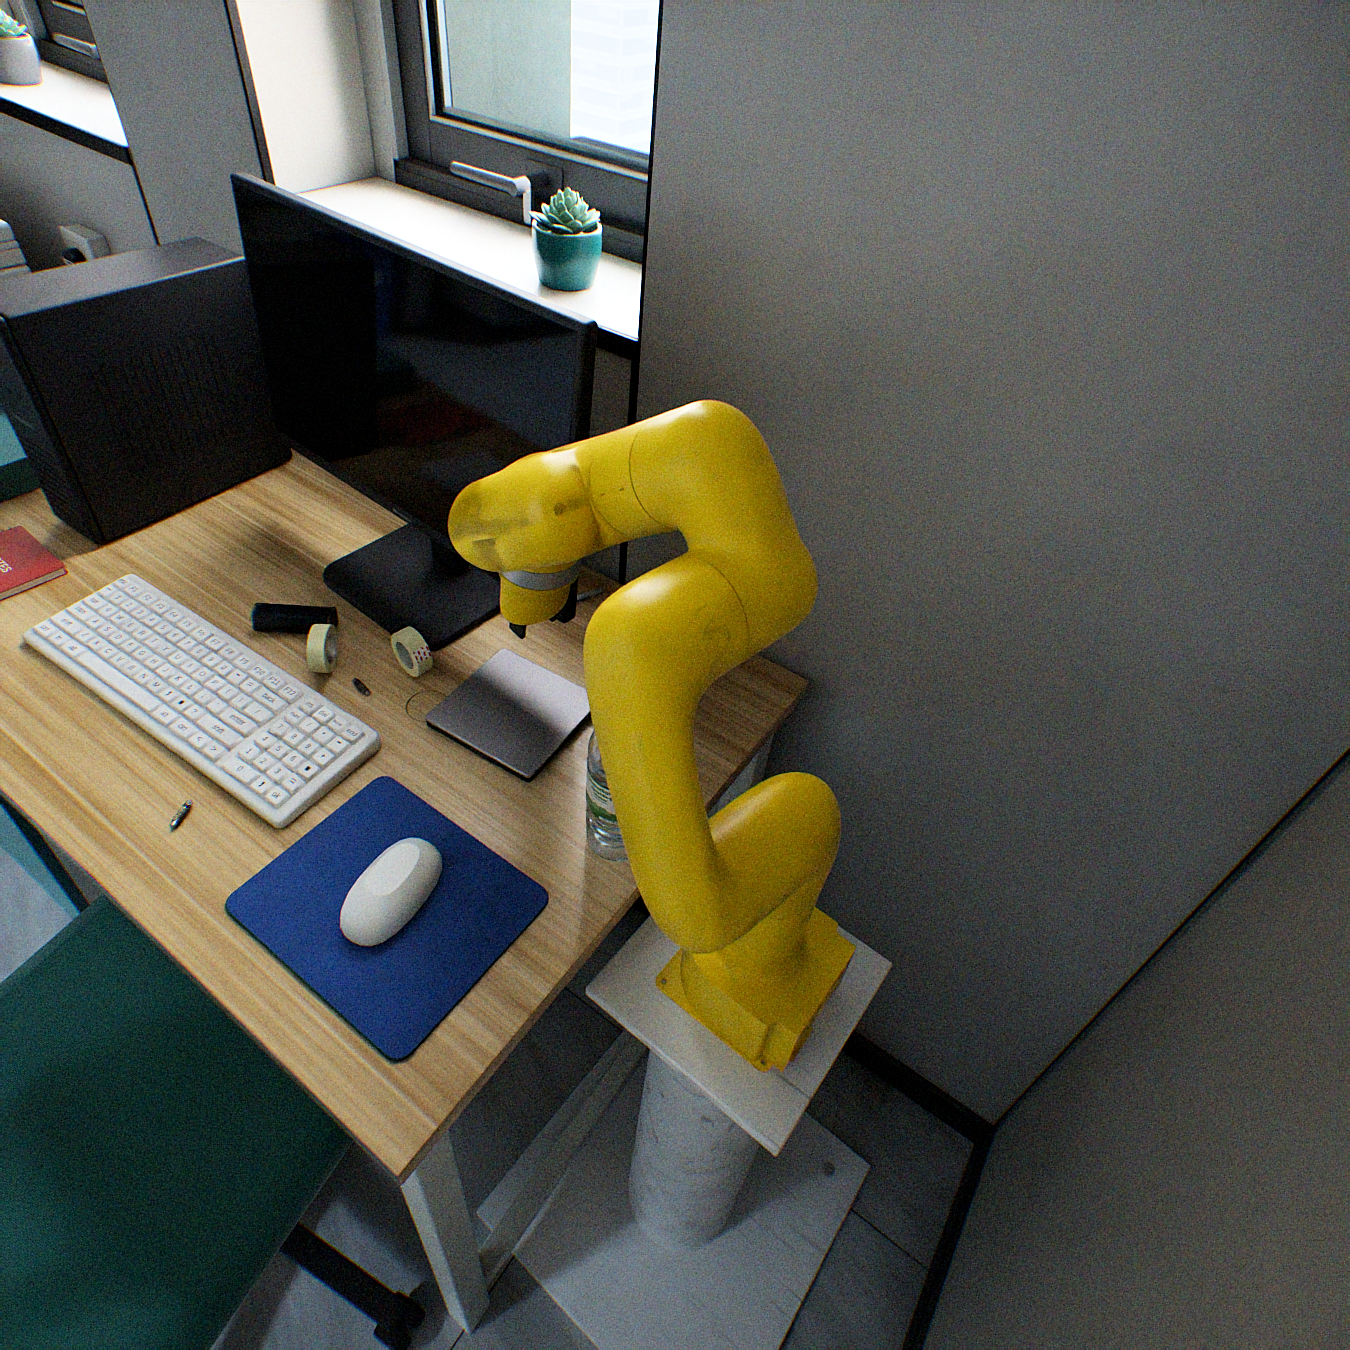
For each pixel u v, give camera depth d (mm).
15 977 975
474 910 769
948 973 1186
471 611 1056
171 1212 822
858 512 883
